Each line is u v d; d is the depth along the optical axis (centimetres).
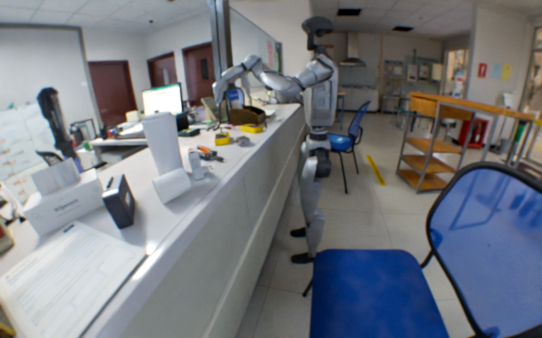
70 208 32.9
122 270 23.0
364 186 186.9
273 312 82.4
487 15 181.3
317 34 68.1
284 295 91.2
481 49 211.2
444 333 31.9
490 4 168.3
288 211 159.1
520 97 213.7
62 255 23.4
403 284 48.1
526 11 139.4
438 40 445.5
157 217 36.4
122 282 21.6
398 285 48.2
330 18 404.9
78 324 14.1
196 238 40.9
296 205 166.1
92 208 37.6
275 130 97.4
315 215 94.5
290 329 73.8
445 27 326.8
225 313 52.2
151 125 42.9
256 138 85.2
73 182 36.6
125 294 19.9
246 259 70.2
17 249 22.3
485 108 81.7
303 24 65.1
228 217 57.1
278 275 103.3
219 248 51.8
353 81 604.9
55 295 16.5
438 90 518.3
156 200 42.4
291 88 58.7
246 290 71.1
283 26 303.2
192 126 109.6
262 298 89.9
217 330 46.5
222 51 97.8
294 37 308.6
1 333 8.4
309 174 80.9
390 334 35.6
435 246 50.0
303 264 109.6
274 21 302.1
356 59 540.9
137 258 25.6
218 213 51.0
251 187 75.7
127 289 20.7
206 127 104.3
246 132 96.2
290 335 71.1
